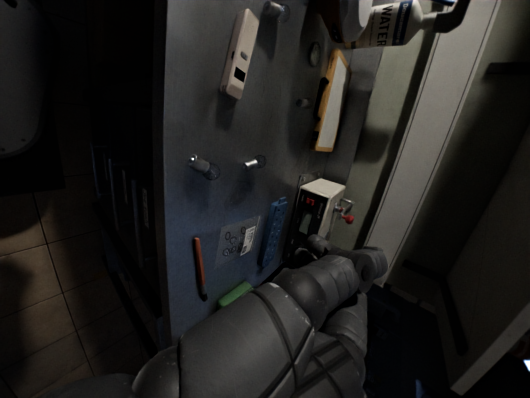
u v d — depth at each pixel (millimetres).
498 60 369
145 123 288
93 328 981
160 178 207
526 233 273
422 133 453
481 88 394
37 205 672
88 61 559
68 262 807
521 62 343
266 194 388
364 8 280
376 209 585
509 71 356
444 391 1982
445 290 440
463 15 327
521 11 335
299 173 490
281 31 274
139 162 331
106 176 545
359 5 265
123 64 506
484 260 352
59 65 610
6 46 381
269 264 523
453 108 407
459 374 290
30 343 756
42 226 701
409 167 482
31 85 433
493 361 256
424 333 2701
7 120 418
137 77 662
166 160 198
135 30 500
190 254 269
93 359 1026
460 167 440
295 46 313
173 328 286
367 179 589
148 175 310
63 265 794
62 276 801
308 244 114
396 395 1904
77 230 805
